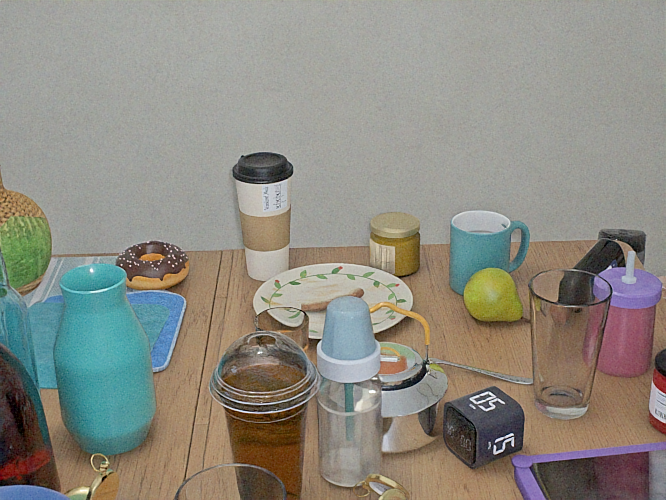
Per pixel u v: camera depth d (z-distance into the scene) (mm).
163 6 1913
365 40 1945
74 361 1107
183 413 1229
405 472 1122
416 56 1959
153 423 1213
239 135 2016
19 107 1986
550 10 1928
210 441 1179
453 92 1988
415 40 1946
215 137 2017
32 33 1929
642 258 1780
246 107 1993
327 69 1966
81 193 2059
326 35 1940
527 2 1921
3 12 1913
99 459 1154
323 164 2043
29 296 1494
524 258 1500
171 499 1091
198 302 1471
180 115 1998
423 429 1146
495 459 1126
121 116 1997
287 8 1918
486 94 1991
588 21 1937
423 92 1987
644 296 1231
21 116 1993
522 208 2088
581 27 1941
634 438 1168
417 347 1351
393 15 1927
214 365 1322
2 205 1439
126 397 1129
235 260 1587
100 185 2053
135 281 1477
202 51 1948
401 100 1993
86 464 1146
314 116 2003
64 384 1126
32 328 1394
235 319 1426
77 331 1103
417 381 1156
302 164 2042
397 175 2055
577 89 1990
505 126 2017
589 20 1936
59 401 1157
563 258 1570
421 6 1921
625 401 1232
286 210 1492
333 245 2114
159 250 1532
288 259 1539
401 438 1139
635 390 1253
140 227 2091
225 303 1467
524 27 1940
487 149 2036
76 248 2107
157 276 1473
